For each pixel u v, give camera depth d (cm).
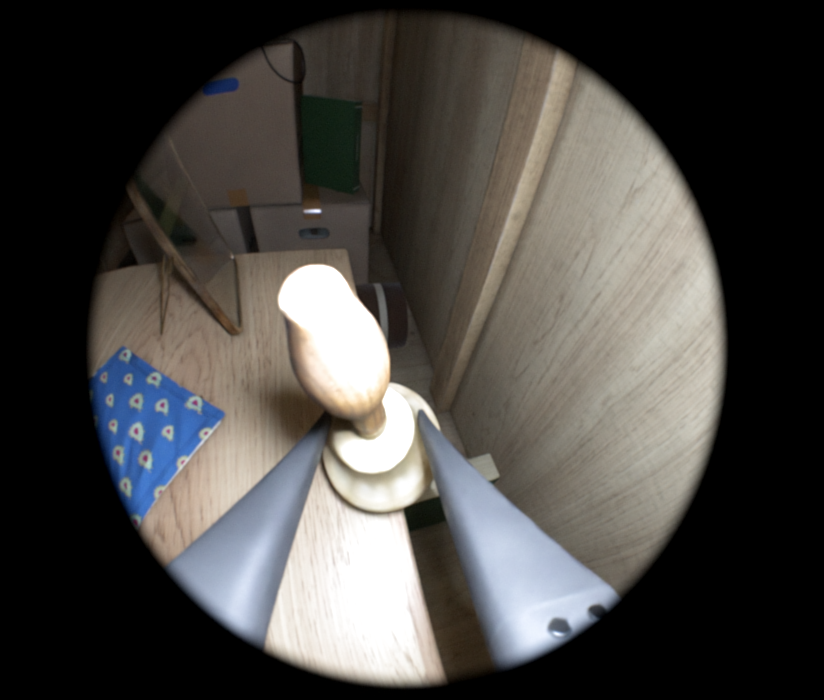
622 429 29.0
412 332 97.6
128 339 28.4
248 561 5.4
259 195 68.2
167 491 19.4
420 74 71.1
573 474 36.6
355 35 87.7
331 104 65.8
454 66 53.4
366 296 76.3
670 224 21.7
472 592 6.0
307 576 17.6
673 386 23.2
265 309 34.3
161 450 21.0
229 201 66.9
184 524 18.2
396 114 96.6
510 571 5.5
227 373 27.5
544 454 42.2
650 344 25.3
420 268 89.7
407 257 102.2
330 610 16.5
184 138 53.7
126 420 21.9
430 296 83.5
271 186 67.5
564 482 38.3
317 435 11.7
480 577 5.7
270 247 78.6
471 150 52.8
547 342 39.8
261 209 70.7
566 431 37.5
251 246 83.1
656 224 23.0
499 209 41.4
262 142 60.0
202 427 23.0
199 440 22.2
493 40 39.5
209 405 24.6
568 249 34.2
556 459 39.7
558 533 39.7
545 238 37.8
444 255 71.0
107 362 25.4
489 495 8.1
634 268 26.1
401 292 79.4
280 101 55.2
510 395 49.8
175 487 19.8
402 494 16.8
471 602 49.6
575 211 32.2
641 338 26.2
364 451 13.5
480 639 45.1
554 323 38.1
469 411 66.2
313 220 76.9
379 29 87.8
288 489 8.1
